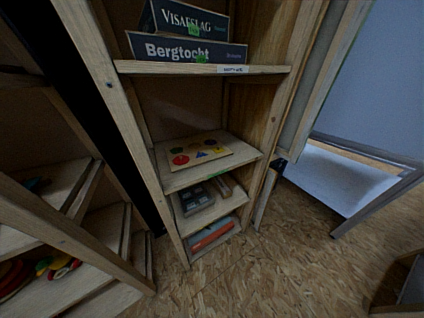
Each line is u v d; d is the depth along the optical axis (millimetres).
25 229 241
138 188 753
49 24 358
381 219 1082
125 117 221
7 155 439
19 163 461
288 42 374
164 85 539
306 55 345
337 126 739
